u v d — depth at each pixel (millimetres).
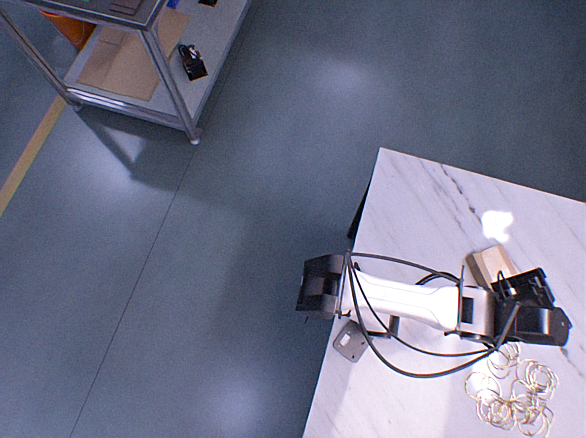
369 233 1079
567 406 938
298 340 1725
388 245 1068
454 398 944
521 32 2295
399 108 2118
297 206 1930
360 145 2043
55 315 1754
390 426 923
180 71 1997
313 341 1724
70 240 1868
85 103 1989
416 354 977
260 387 1662
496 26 2308
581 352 979
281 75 2184
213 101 2127
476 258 1006
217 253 1851
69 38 2143
